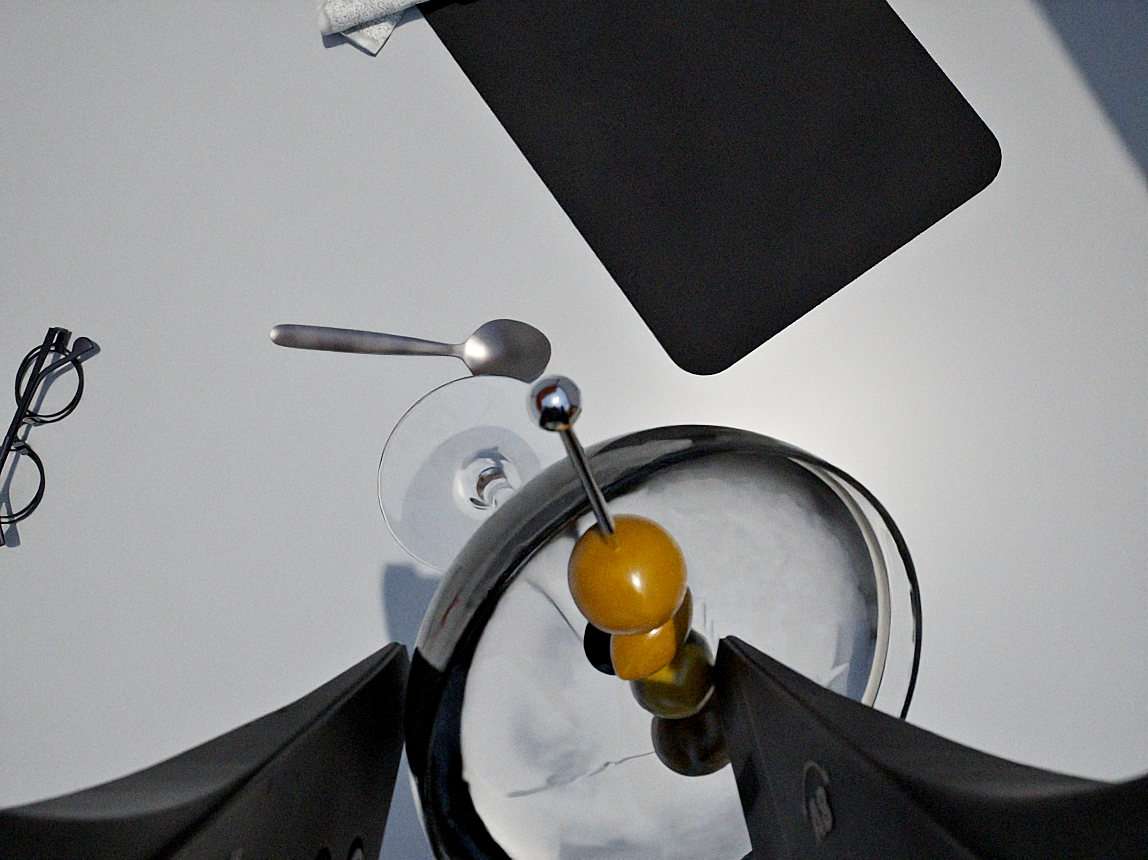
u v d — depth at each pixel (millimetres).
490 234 502
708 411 485
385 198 508
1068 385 474
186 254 512
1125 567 463
